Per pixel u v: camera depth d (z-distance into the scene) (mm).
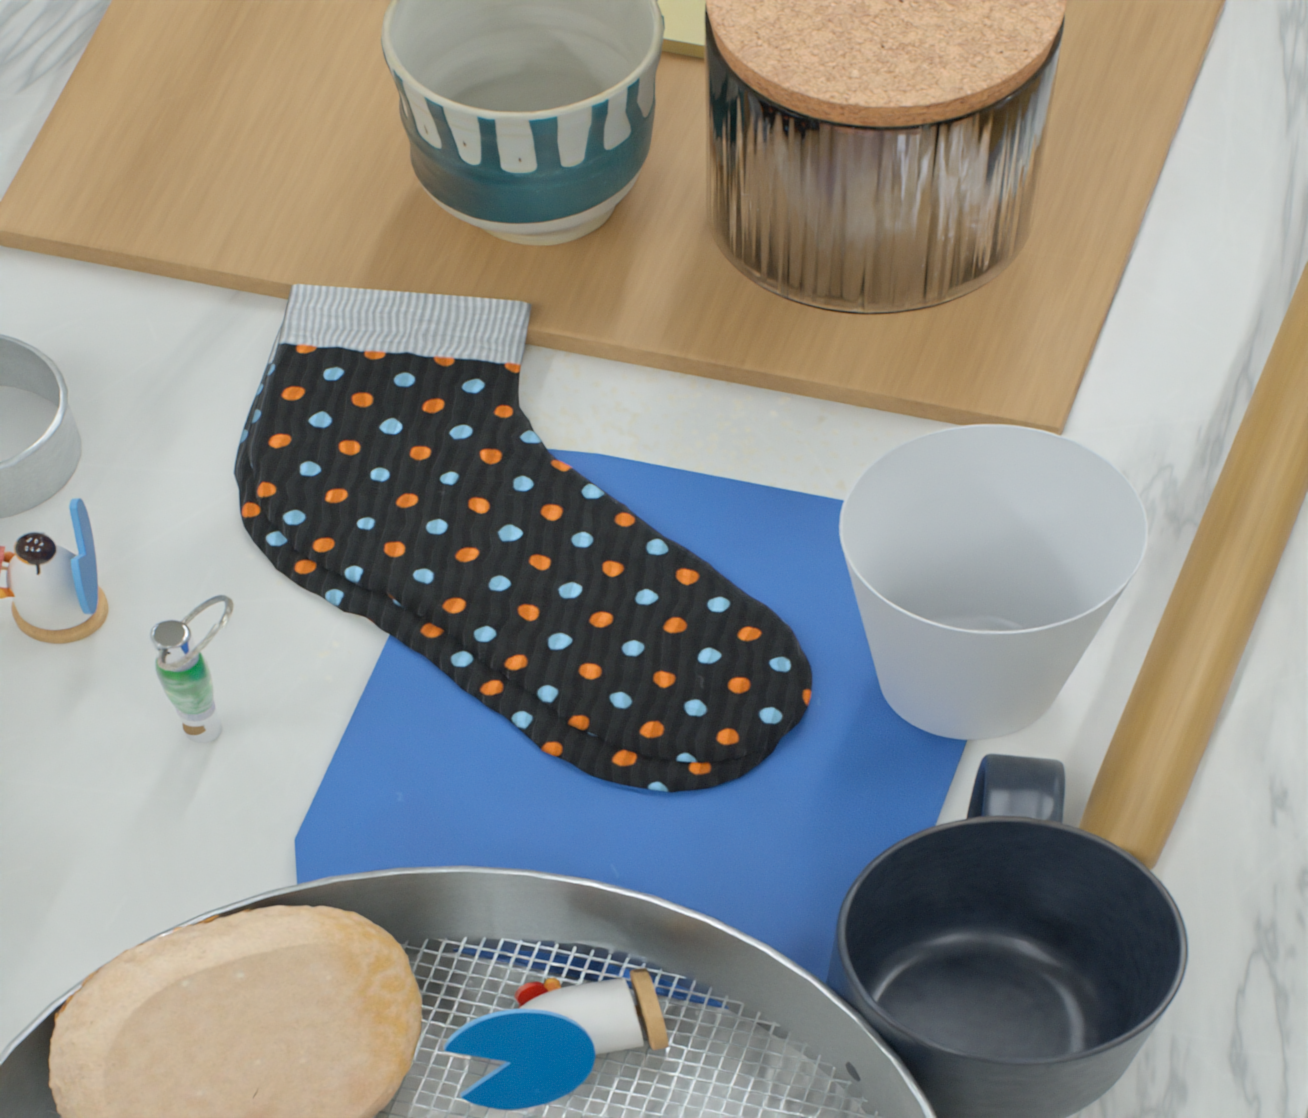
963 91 1032
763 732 1078
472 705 1095
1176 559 1115
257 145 1186
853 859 1067
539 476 1123
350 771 1086
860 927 1014
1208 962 1052
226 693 1103
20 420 1152
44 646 1113
